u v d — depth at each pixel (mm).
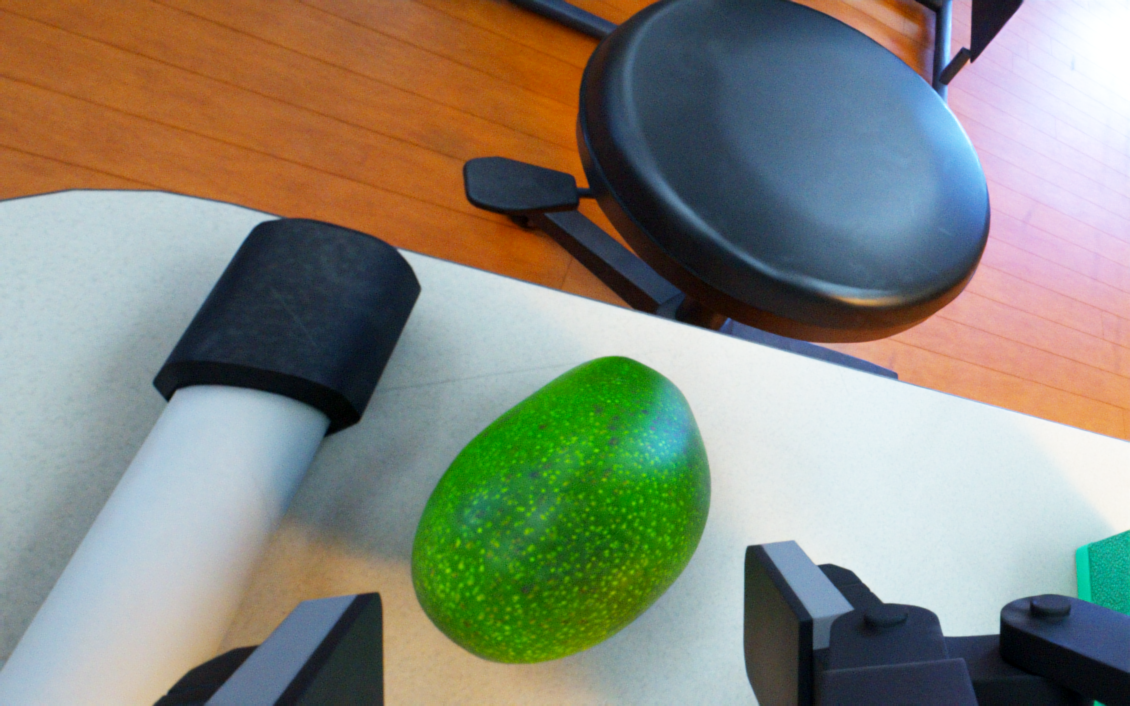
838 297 612
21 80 732
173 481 152
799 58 687
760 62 656
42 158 718
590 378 198
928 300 677
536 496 163
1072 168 1774
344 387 175
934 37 1666
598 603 169
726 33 649
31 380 165
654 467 182
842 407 285
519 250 944
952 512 295
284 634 84
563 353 234
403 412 203
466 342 219
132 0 813
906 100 753
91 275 178
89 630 137
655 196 555
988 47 1779
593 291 978
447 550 158
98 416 169
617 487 172
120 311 178
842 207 642
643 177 554
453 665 187
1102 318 1598
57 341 170
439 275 222
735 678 224
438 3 1017
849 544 263
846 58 726
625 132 558
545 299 237
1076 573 319
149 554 145
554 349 233
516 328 229
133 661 139
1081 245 1665
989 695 87
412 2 997
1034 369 1408
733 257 570
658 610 219
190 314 186
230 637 167
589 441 175
